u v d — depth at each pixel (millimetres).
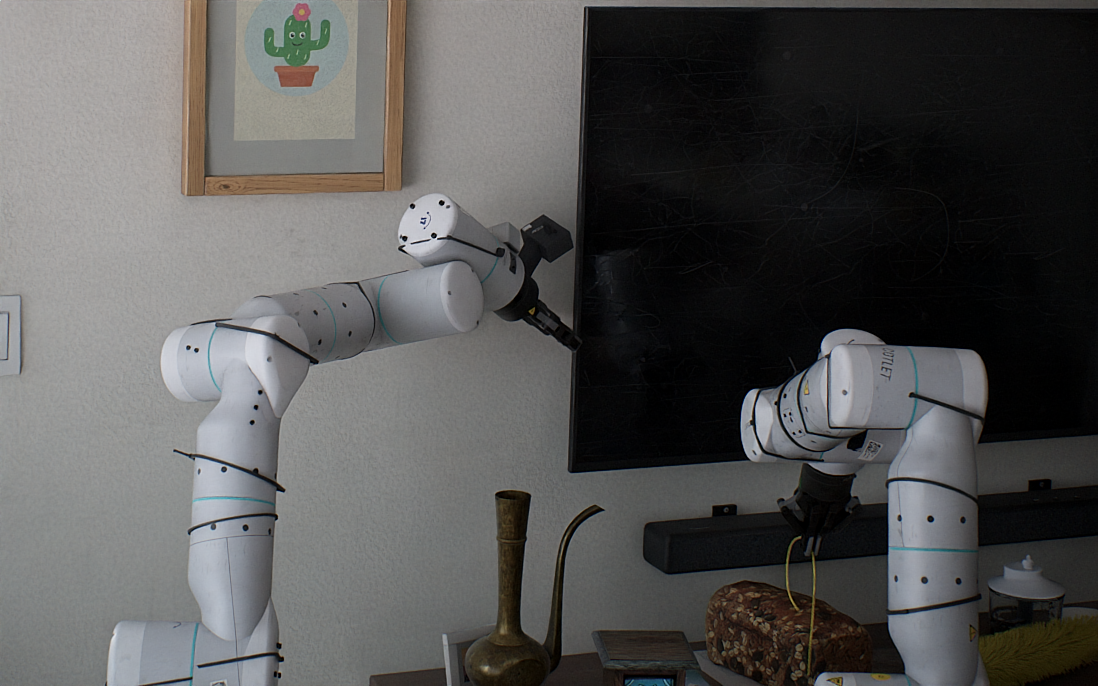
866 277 3705
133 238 3374
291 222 3456
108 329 3376
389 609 3584
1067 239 3833
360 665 3578
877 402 2786
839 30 3637
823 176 3656
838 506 3408
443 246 3287
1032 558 3999
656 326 3582
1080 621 3593
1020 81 3765
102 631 3425
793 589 3837
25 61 3289
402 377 3548
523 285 3428
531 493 3647
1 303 3311
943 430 2788
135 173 3364
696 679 3510
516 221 3585
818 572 3850
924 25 3690
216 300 3429
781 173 3629
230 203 3420
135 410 3405
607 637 3305
